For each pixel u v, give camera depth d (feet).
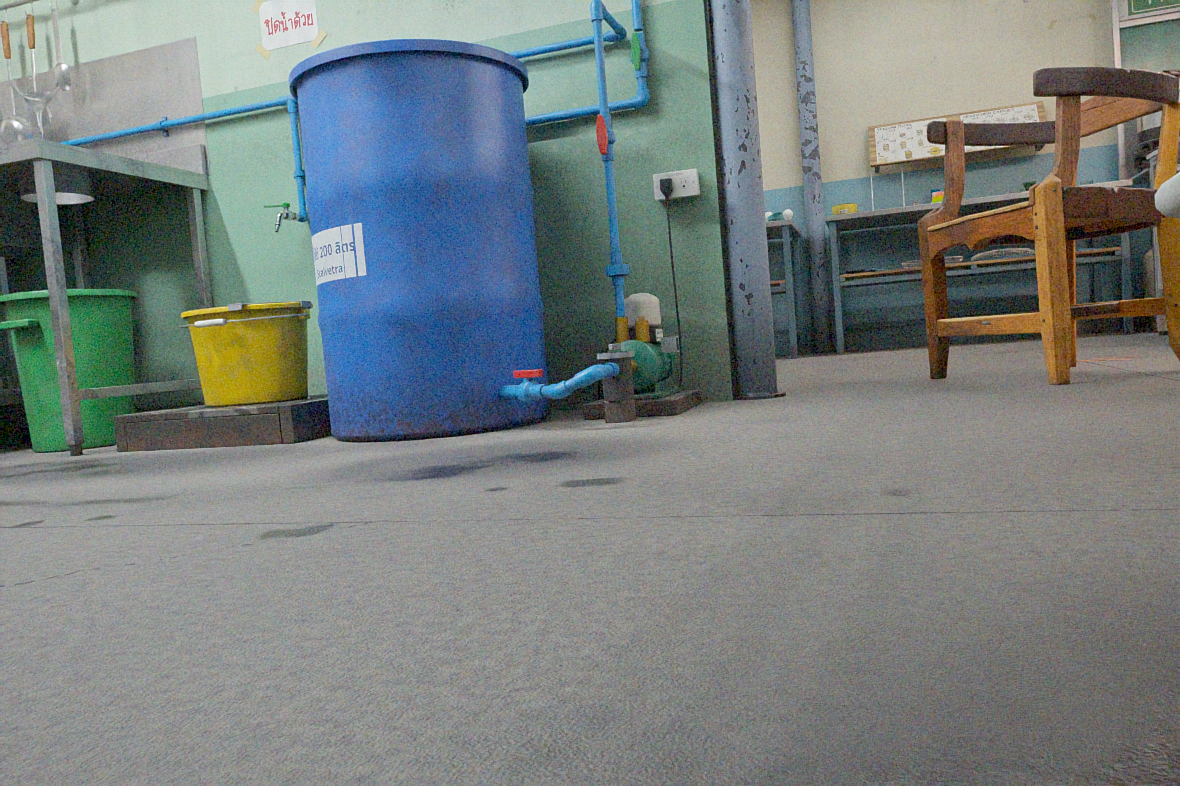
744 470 3.904
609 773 1.270
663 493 3.499
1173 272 7.092
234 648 1.987
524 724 1.459
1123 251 14.876
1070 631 1.670
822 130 18.407
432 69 6.489
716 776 1.236
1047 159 17.145
